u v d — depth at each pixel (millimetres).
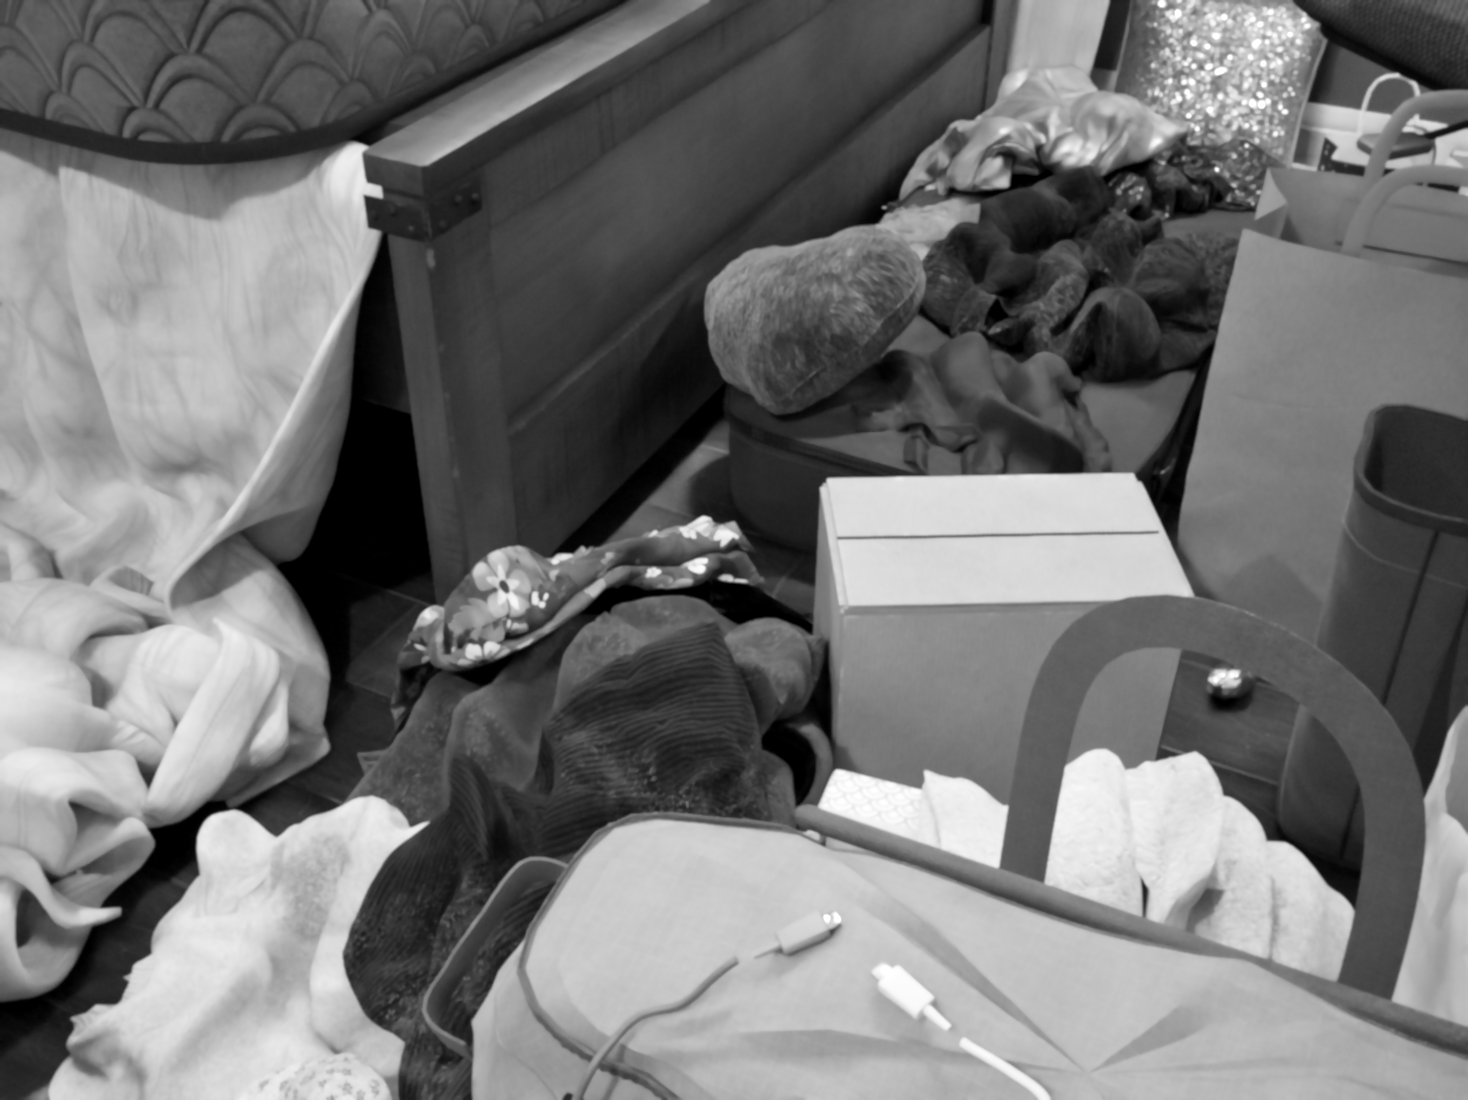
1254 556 1433
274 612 1335
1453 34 1419
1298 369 1311
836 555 1204
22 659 1205
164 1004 1040
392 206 1149
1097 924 700
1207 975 652
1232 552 1442
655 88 1416
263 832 1155
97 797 1094
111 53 1111
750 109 1652
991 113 2020
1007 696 1209
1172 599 687
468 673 1197
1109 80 2454
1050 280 1640
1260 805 1293
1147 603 694
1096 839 1002
